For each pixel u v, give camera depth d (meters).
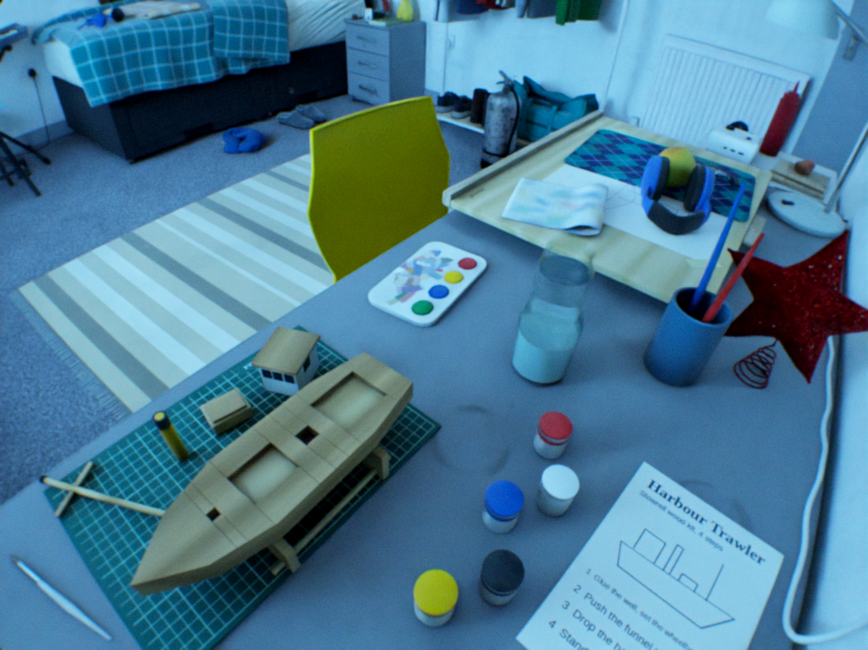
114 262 1.802
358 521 0.394
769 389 0.540
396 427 0.464
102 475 0.398
